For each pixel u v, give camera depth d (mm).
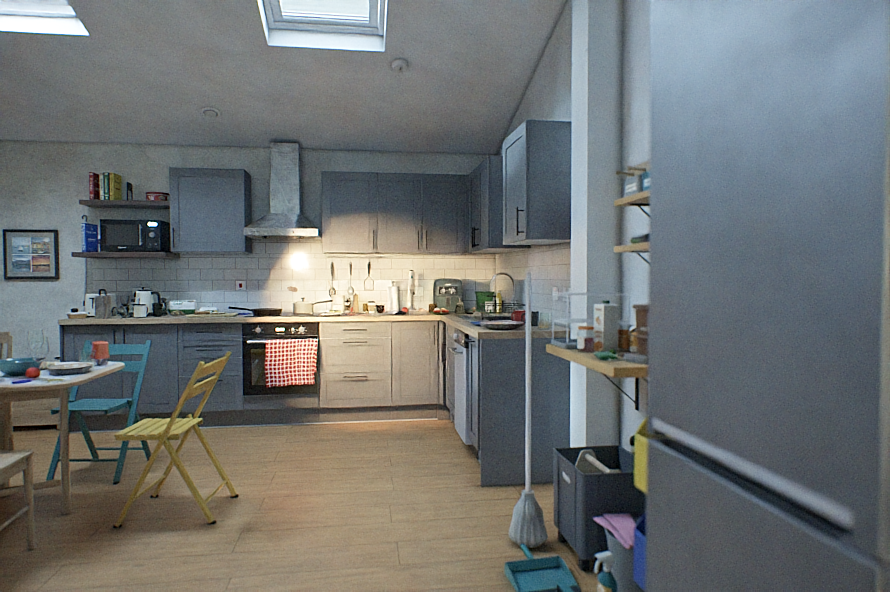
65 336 4598
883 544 719
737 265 987
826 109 797
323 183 5096
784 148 876
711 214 1059
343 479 3596
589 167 2928
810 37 824
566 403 3525
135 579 2405
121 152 5157
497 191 4482
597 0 2908
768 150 910
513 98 4739
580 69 3004
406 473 3705
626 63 2889
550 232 3499
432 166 5564
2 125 4798
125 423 4743
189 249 4950
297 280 5402
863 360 741
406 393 5015
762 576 930
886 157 707
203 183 4958
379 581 2386
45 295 5101
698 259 1101
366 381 4962
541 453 3512
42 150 5063
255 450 4206
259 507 3159
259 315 4923
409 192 5216
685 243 1144
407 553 2628
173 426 3085
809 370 830
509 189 3870
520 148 3599
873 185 725
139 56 4051
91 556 2605
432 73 4376
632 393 2848
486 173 4532
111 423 4728
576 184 3070
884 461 716
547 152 3481
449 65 4293
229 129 5005
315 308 5434
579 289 3038
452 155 5589
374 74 4358
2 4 3750
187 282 5261
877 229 720
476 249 4941
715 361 1050
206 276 5284
